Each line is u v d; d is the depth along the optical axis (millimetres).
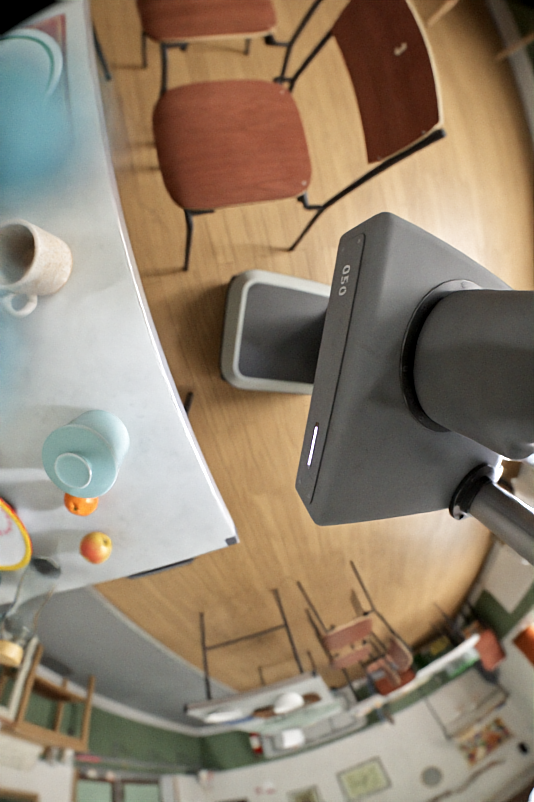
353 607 2265
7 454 310
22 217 190
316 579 1866
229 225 828
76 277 257
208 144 395
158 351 344
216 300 944
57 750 1015
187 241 579
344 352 203
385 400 211
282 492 1423
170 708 2522
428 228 1021
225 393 1115
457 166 884
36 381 291
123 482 399
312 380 944
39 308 254
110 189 220
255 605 1808
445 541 2268
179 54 391
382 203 921
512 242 1164
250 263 917
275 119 395
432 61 149
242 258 900
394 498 266
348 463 227
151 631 1649
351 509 253
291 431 1285
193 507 458
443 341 165
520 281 1306
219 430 1176
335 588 2004
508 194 1008
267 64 498
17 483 333
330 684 3478
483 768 1885
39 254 177
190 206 458
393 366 200
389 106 255
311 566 1776
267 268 943
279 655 2347
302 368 915
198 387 1069
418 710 3091
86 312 282
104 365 320
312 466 256
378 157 335
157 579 1439
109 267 268
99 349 309
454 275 180
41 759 886
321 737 2927
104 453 286
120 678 1889
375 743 2788
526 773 1501
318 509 247
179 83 473
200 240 824
